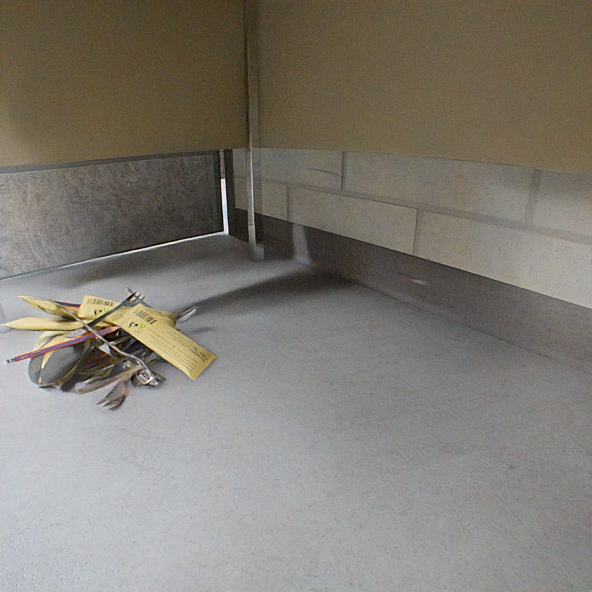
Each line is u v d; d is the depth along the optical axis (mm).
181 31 678
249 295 789
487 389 485
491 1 421
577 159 401
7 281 864
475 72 462
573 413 430
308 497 338
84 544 285
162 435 412
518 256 560
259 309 727
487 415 437
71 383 494
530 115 426
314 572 270
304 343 610
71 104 595
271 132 829
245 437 414
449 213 639
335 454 390
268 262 987
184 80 716
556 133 410
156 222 1079
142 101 675
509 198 547
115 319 547
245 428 428
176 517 313
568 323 520
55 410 440
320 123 708
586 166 396
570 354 527
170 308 729
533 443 388
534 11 392
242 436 415
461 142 507
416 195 679
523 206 533
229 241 1180
